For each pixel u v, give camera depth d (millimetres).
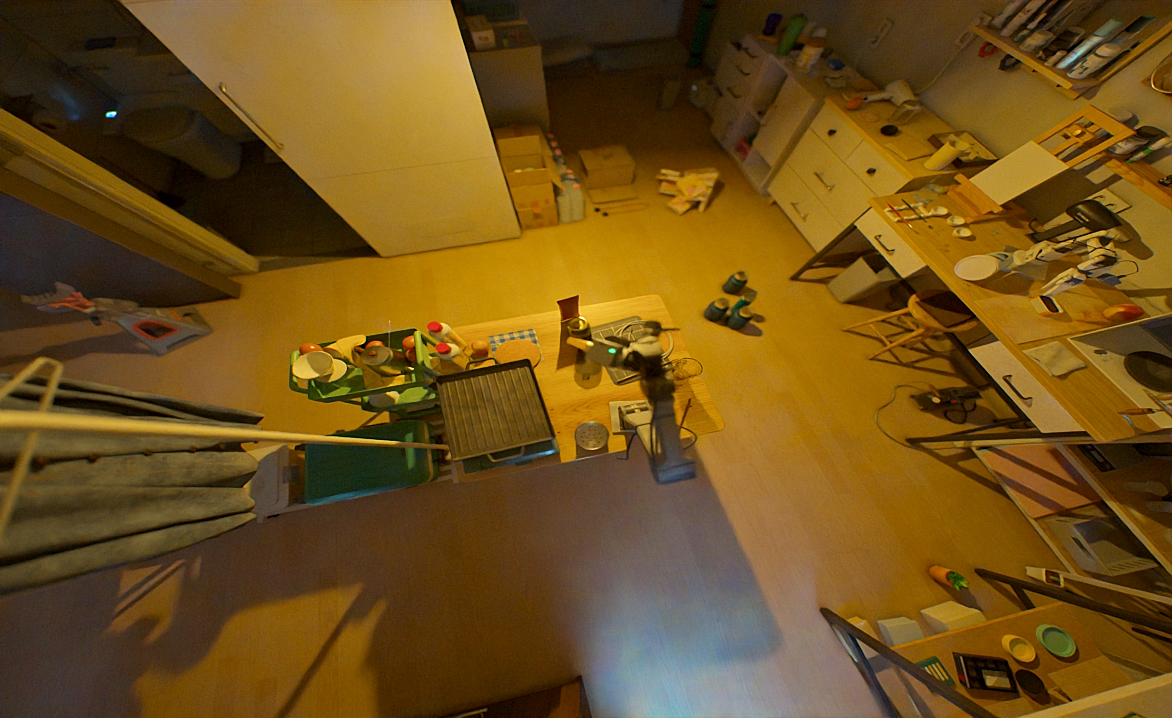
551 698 1264
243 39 1144
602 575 1541
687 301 2175
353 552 1582
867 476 1720
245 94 1291
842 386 1927
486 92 2161
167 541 803
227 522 945
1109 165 1226
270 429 1828
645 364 669
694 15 3159
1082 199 1380
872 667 1402
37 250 1573
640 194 2593
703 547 1587
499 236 2346
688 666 1404
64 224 1478
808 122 2025
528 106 2296
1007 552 1577
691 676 1391
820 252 1948
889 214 1508
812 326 2094
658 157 2777
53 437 693
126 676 1394
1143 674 1356
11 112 1882
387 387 1173
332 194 1777
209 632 1455
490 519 1640
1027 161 1344
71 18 2035
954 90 1647
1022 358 1224
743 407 1875
